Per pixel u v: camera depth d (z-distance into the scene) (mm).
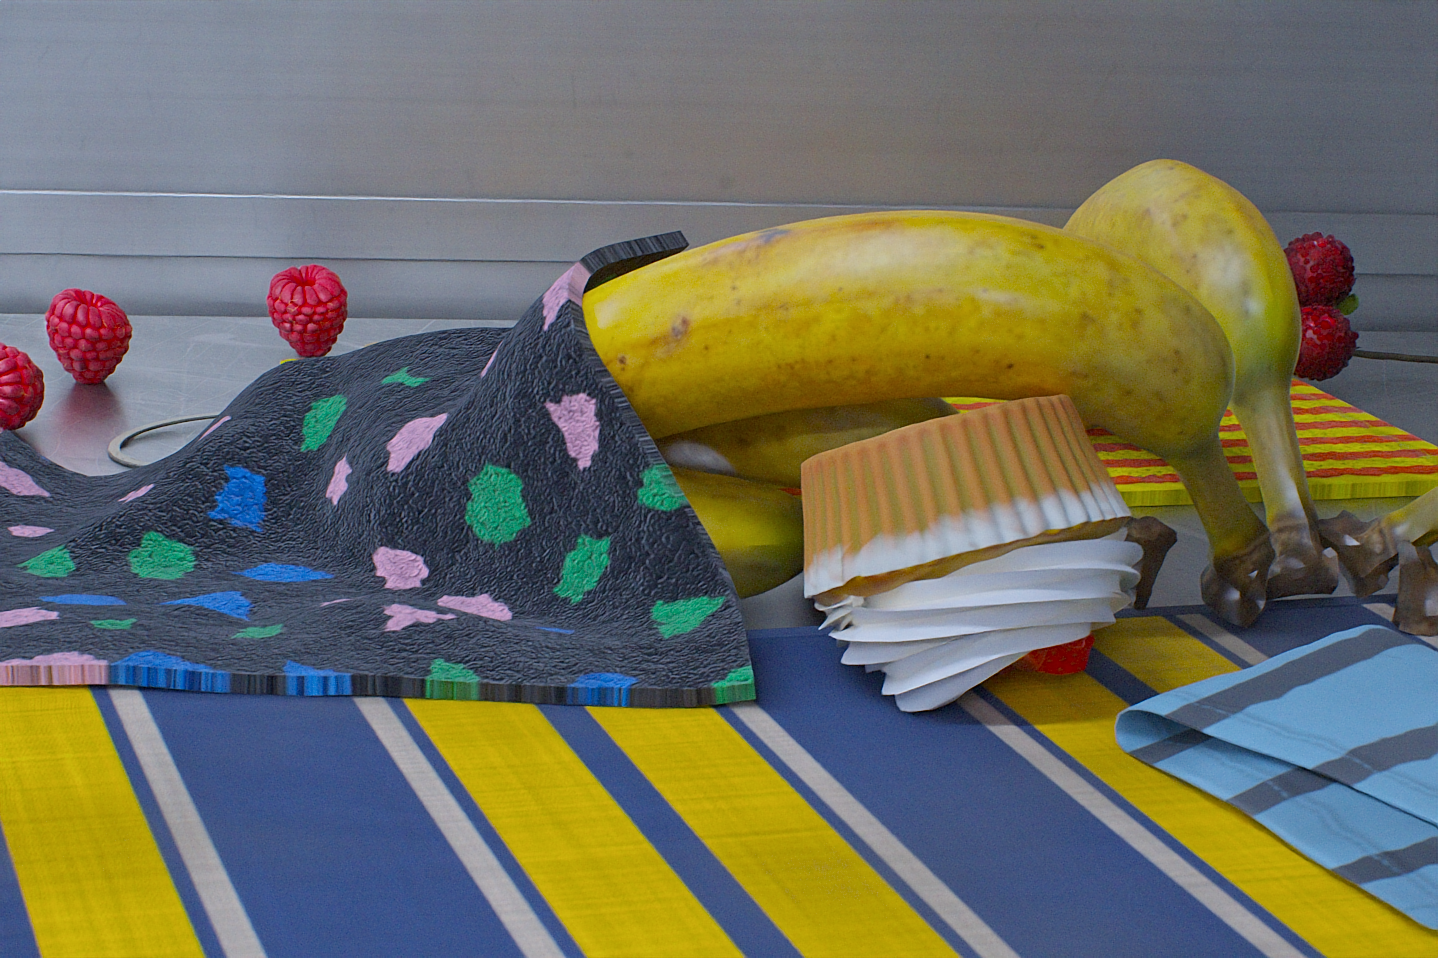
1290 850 579
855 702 653
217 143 1022
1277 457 733
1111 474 844
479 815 582
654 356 680
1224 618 714
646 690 643
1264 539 709
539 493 696
